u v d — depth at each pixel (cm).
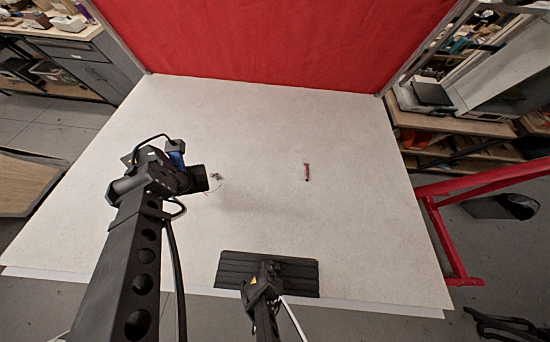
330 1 58.1
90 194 60.2
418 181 152.9
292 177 67.4
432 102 84.4
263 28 68.4
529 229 135.7
